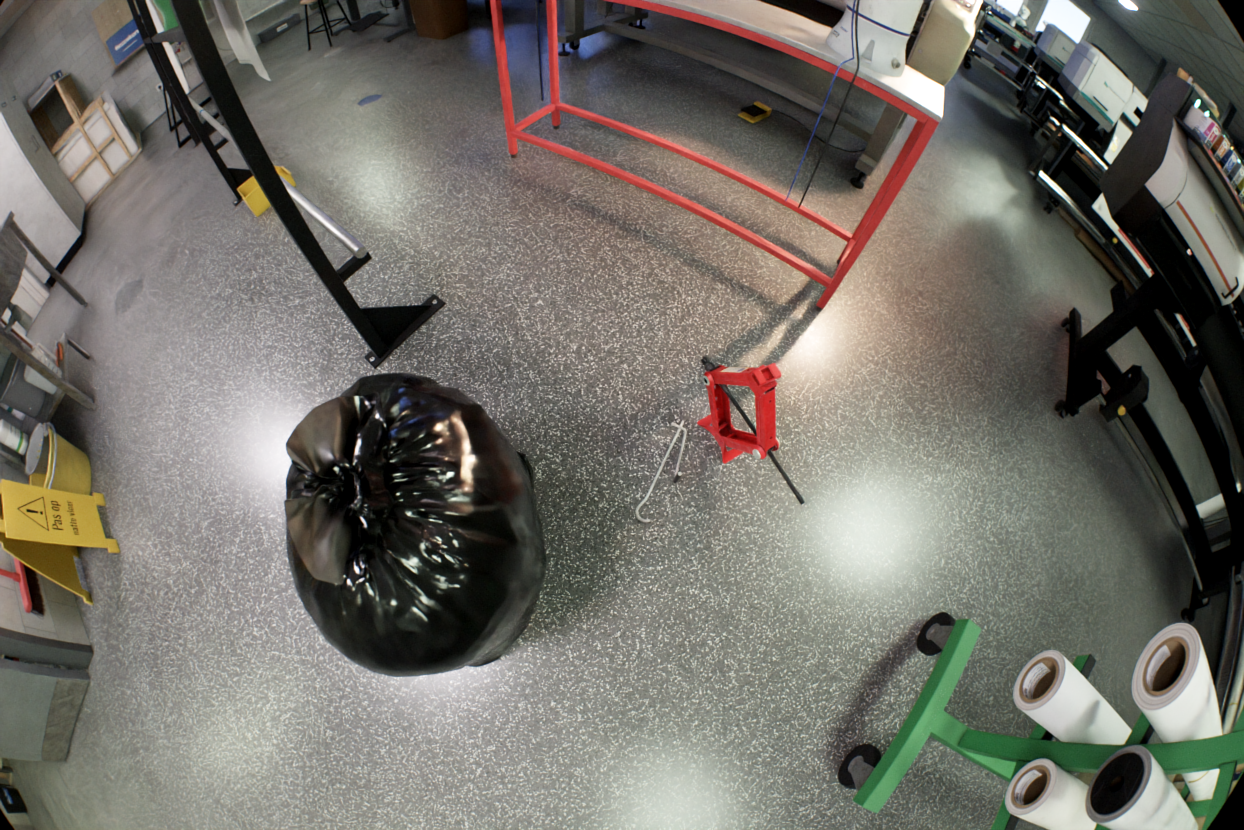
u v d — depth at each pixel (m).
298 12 2.967
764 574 1.010
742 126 1.778
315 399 1.150
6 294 0.568
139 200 1.685
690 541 1.040
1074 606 0.918
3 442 0.582
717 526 1.057
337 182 1.558
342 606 0.473
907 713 0.842
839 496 1.094
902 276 1.441
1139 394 0.855
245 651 0.836
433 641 0.511
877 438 1.166
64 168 1.305
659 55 2.097
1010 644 0.894
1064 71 1.308
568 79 1.912
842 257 1.281
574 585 0.989
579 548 1.025
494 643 0.631
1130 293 1.678
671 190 1.538
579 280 1.342
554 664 0.911
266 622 0.881
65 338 0.978
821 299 1.289
